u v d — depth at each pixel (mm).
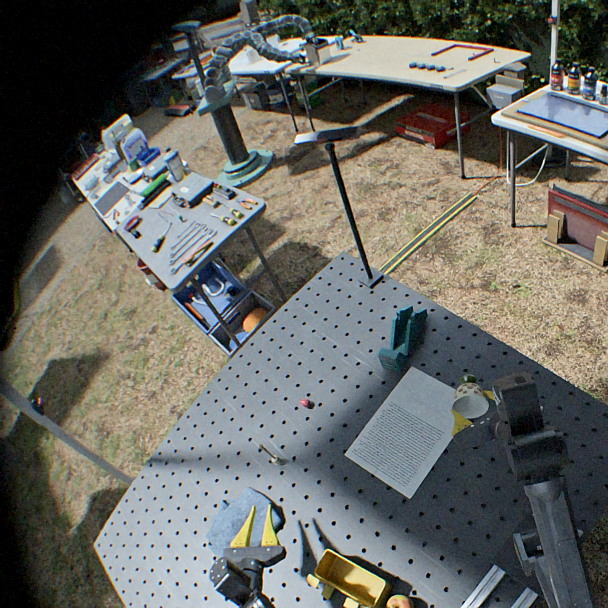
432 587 1006
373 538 1055
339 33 2935
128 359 2214
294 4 2832
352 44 2648
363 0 2533
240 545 868
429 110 2996
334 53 2569
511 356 1271
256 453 1148
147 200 1724
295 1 2794
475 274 2375
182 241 1549
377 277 1393
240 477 1117
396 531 1063
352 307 1357
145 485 1096
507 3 2234
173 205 1699
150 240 1588
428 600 993
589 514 1080
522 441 602
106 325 2365
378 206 2666
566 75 2582
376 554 1038
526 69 2696
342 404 1211
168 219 1646
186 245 1532
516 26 2389
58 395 2115
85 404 2075
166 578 977
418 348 1286
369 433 1173
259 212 1604
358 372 1254
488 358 1268
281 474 1133
